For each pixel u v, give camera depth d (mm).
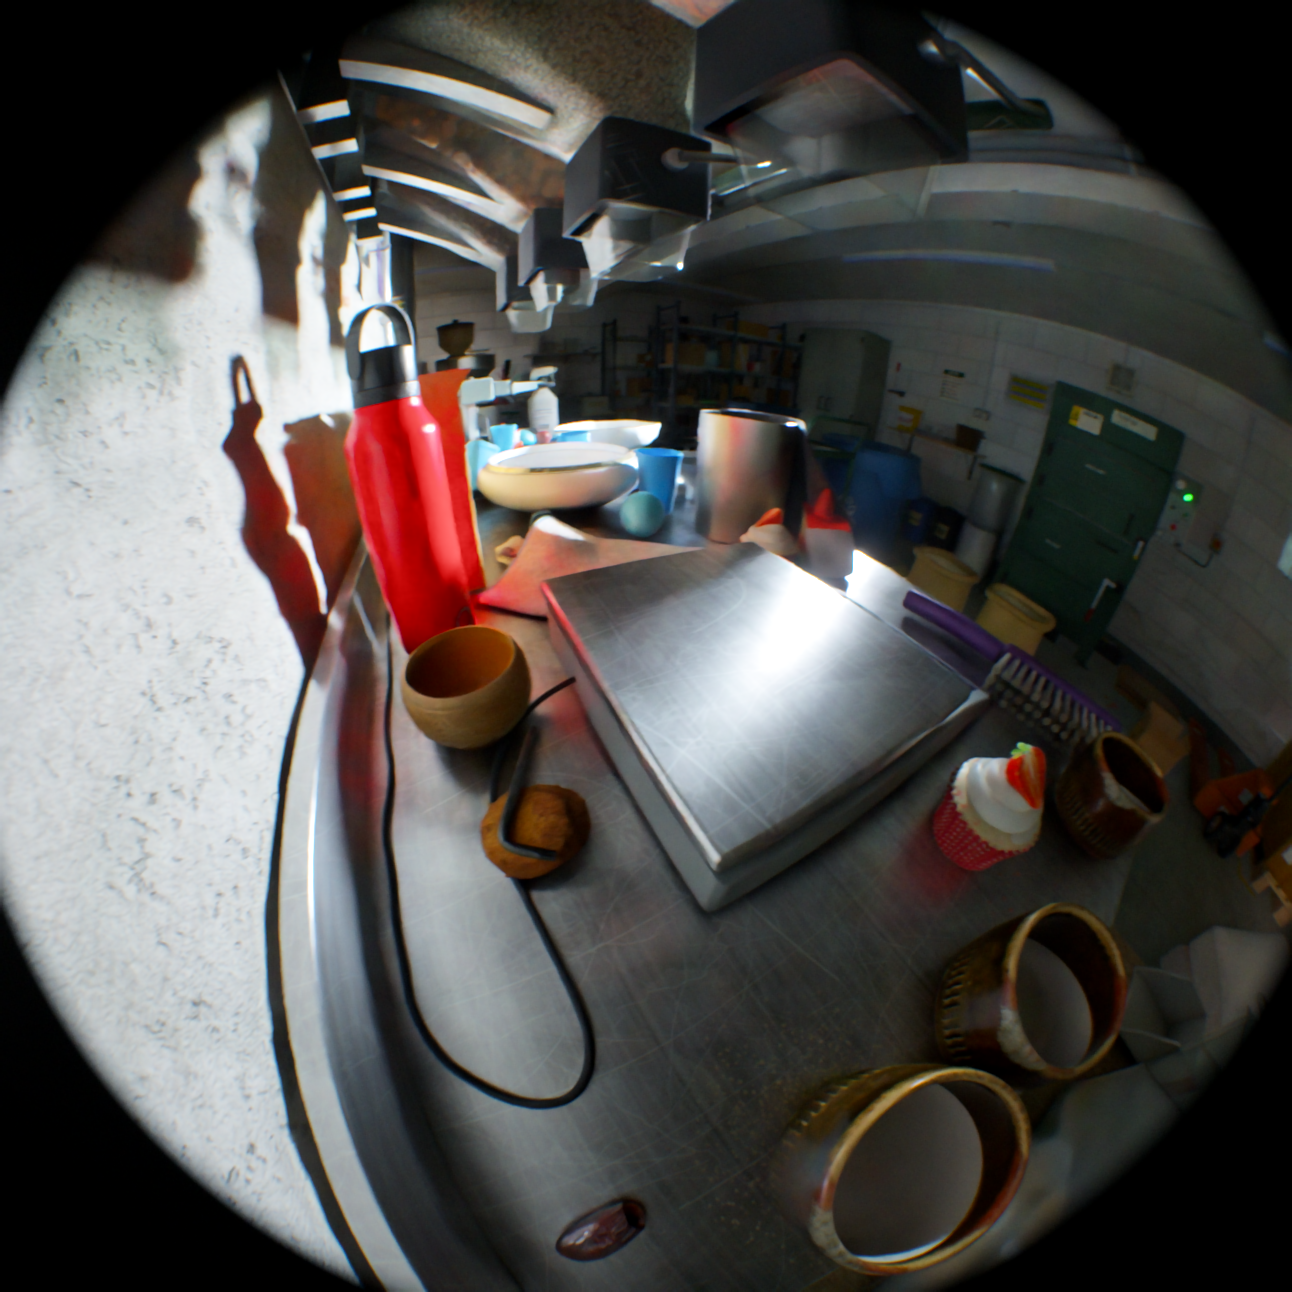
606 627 238
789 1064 112
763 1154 78
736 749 169
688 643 228
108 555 51
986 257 1084
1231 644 957
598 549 469
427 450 232
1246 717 839
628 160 133
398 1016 115
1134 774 173
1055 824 193
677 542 529
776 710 188
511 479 517
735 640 232
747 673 209
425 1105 84
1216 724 1093
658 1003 138
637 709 186
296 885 108
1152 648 1598
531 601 377
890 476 2071
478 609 383
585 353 3835
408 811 205
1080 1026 70
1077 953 98
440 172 180
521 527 567
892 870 187
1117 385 1245
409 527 247
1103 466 1360
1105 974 76
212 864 75
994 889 166
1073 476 1564
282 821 135
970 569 1470
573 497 534
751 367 3385
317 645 244
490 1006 129
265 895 102
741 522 500
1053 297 1139
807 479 488
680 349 2926
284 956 84
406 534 248
